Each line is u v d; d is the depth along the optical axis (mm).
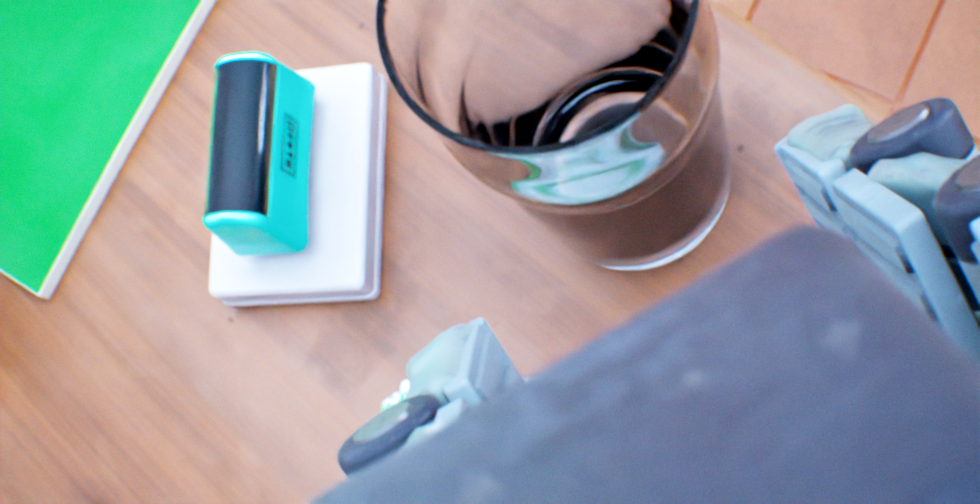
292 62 539
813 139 176
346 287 486
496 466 56
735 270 62
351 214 492
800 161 174
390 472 64
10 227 549
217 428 507
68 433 525
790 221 467
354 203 493
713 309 58
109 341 530
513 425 60
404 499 59
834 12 1511
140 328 528
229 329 516
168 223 536
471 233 499
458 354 182
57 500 519
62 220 542
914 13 1484
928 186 138
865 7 1502
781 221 468
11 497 525
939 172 139
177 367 518
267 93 464
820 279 54
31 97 564
